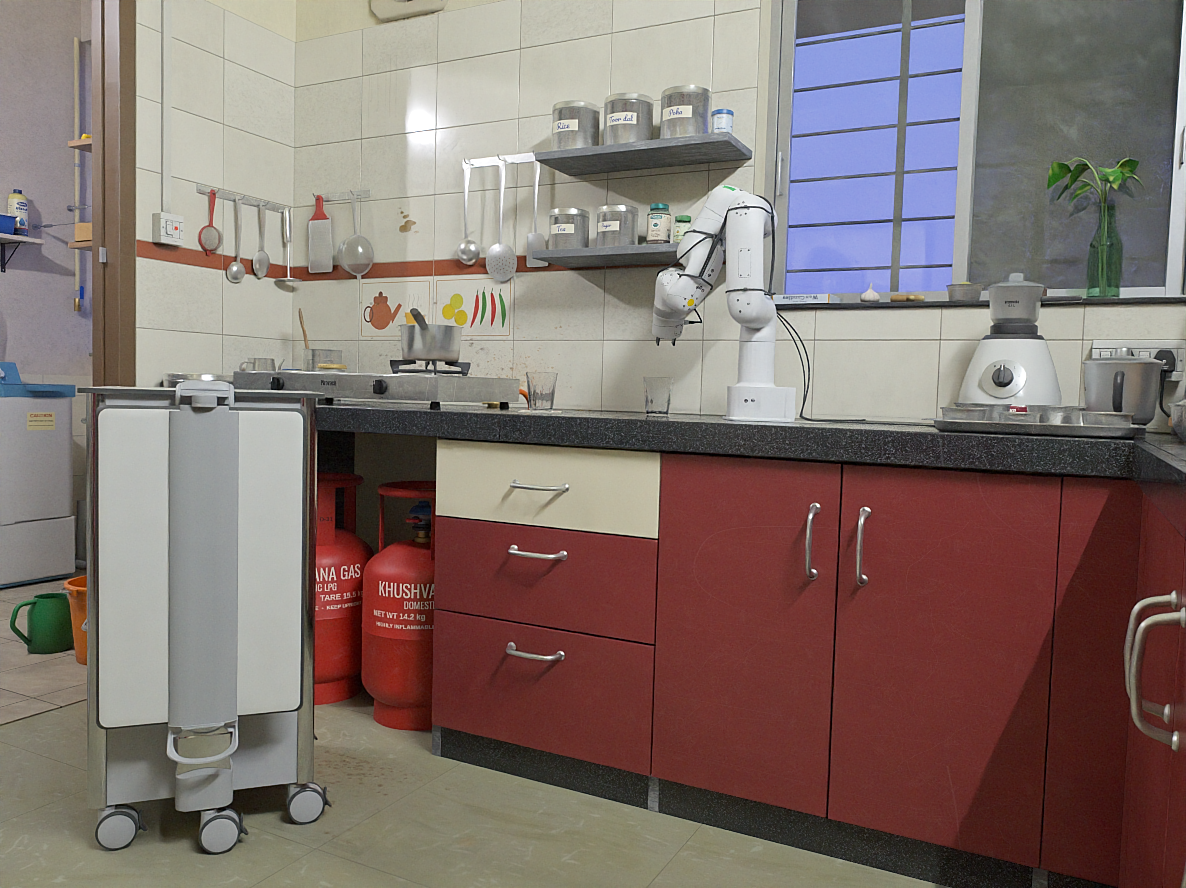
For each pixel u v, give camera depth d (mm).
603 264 2541
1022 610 1594
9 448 3768
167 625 1648
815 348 2313
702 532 1862
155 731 1745
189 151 2733
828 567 1746
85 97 4539
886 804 1713
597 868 1720
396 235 2912
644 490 1918
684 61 2445
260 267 2961
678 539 1886
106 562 1606
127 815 1737
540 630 2048
